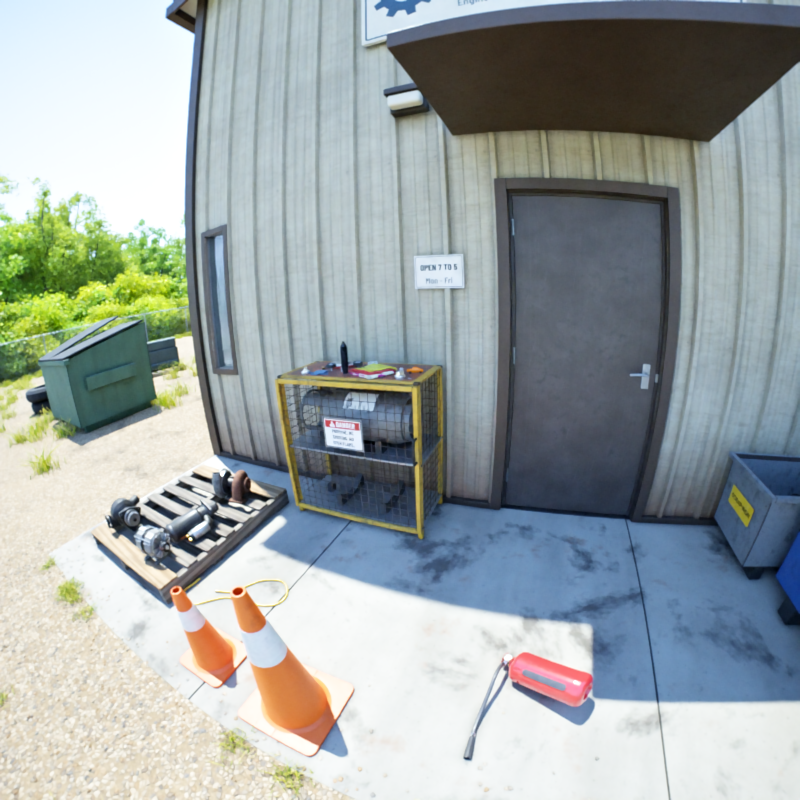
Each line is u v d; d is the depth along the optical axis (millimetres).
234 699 1035
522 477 2333
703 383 1687
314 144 2031
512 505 2434
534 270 1918
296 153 2123
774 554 1232
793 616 961
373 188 2043
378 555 2005
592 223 1705
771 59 547
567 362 2012
